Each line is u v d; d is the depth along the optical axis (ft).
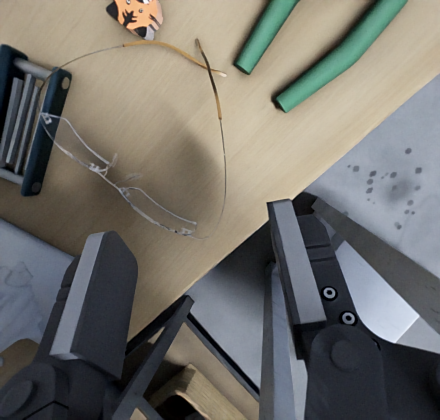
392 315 2.672
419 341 3.476
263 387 1.620
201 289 3.807
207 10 0.609
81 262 0.275
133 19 0.602
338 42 0.580
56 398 0.197
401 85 0.574
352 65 0.582
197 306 3.849
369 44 0.547
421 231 3.300
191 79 0.634
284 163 0.629
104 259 0.279
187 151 0.657
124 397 2.144
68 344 0.222
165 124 0.656
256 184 0.644
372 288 2.665
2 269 0.721
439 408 0.167
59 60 0.673
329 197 3.402
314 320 0.197
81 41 0.659
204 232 0.678
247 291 3.715
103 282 0.271
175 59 0.633
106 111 0.673
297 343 0.222
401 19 0.560
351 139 0.602
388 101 0.581
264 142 0.629
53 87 0.632
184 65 0.632
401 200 3.287
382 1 0.528
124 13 0.603
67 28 0.659
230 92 0.625
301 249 0.235
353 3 0.567
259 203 0.649
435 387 0.165
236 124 0.633
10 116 0.671
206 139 0.647
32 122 0.674
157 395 3.349
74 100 0.681
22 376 0.210
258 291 3.693
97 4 0.642
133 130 0.669
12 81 0.663
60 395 0.202
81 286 0.257
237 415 3.356
